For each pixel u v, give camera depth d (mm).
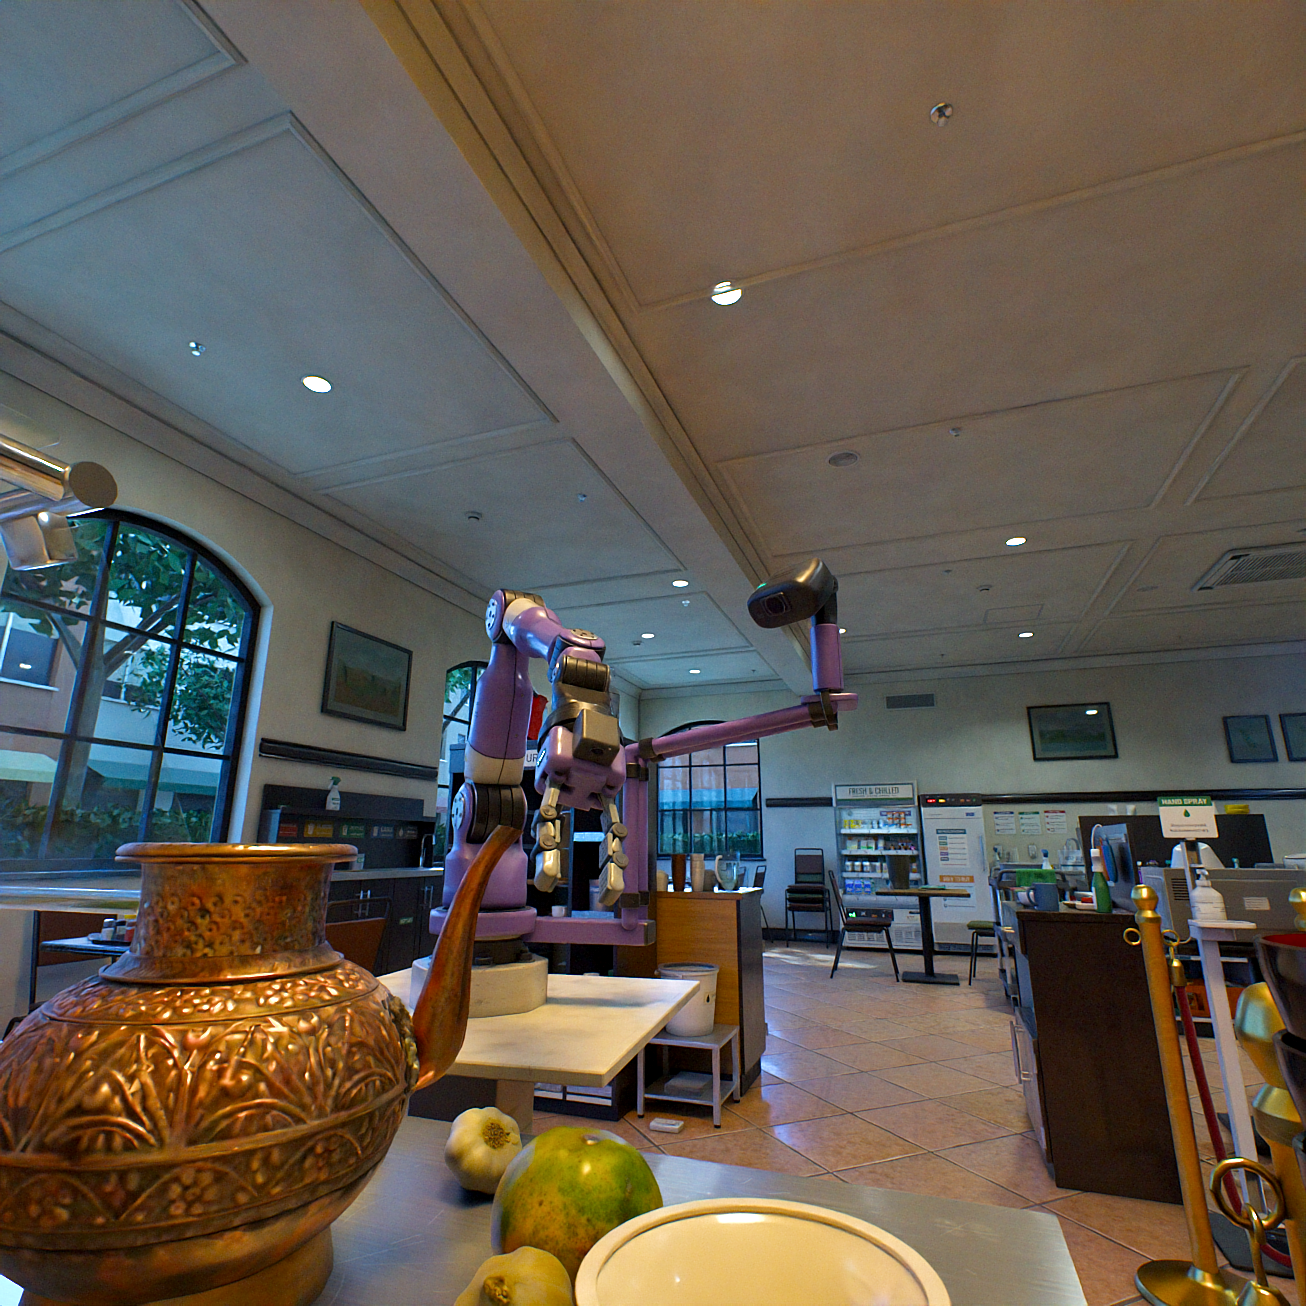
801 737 9462
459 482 4497
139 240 2712
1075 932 2562
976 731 8754
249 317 3104
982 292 2951
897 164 2401
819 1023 4685
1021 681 8714
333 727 4924
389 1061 351
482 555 5615
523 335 2878
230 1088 293
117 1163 272
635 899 808
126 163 2407
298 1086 307
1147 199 2527
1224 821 5018
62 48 2061
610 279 2890
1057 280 2887
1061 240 2698
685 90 2169
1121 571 5891
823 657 807
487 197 2269
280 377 3499
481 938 799
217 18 1782
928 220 2614
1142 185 2474
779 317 3093
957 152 2359
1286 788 7574
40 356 3326
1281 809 7563
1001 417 3802
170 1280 282
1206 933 2265
